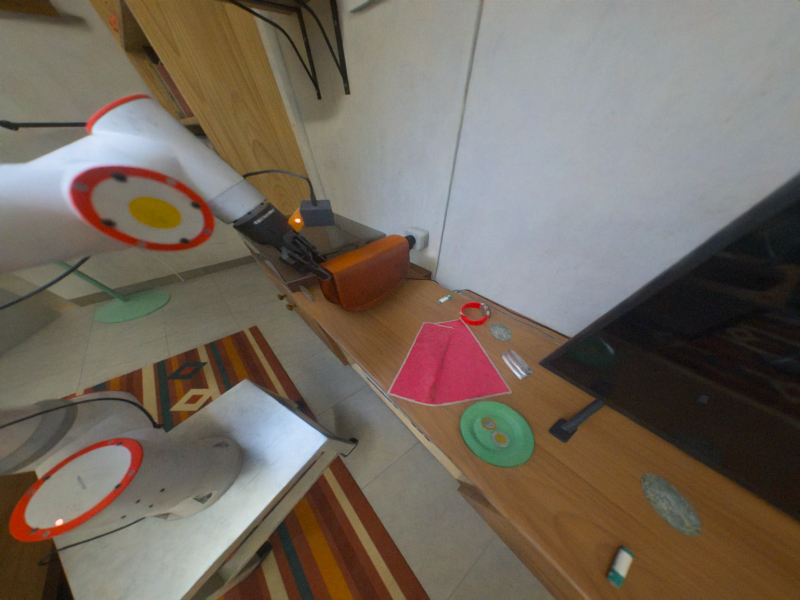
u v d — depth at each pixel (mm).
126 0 508
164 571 334
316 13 477
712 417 238
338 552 576
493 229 481
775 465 222
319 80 587
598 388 327
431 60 376
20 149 946
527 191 390
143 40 792
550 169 348
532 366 440
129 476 274
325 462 579
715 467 268
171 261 1520
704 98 224
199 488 365
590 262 385
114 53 921
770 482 233
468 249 566
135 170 159
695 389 235
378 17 395
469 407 366
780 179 221
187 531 367
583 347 306
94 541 359
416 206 607
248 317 1306
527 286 506
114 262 1358
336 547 583
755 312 174
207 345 1136
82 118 978
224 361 1056
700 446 265
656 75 236
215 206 285
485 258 544
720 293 182
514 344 485
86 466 283
